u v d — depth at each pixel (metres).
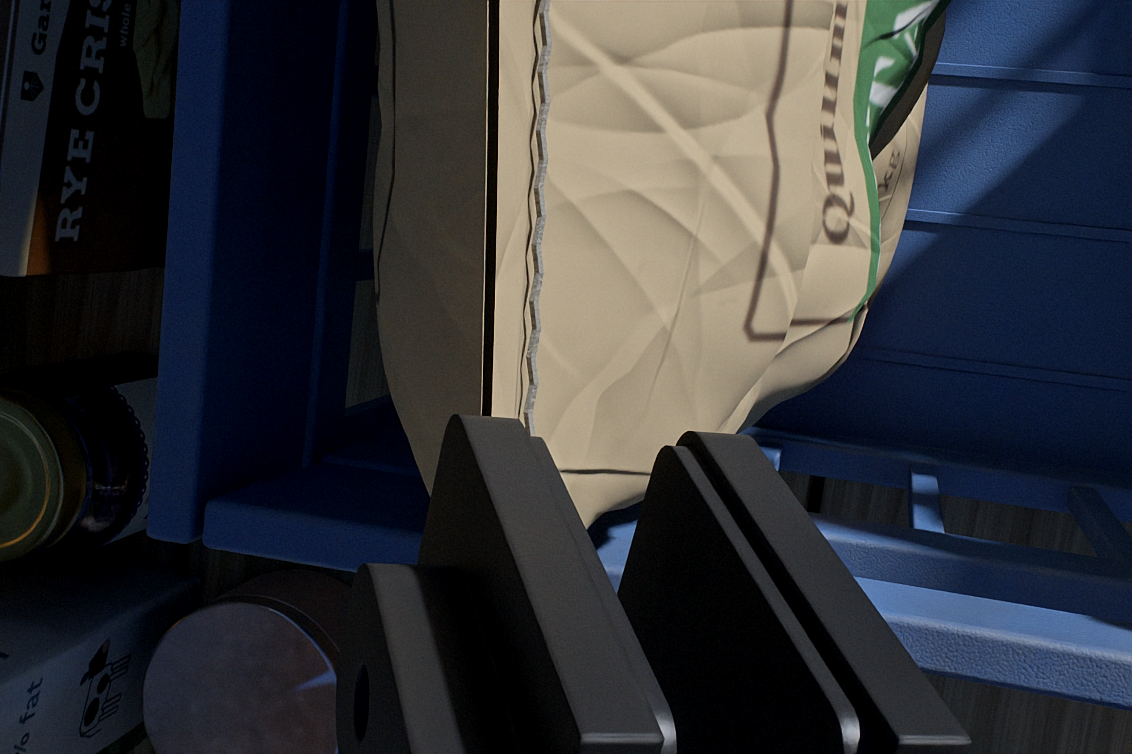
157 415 0.305
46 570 0.531
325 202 0.356
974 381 0.480
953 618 0.274
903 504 0.502
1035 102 0.467
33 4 0.433
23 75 0.436
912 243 0.480
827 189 0.287
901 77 0.329
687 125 0.223
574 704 0.082
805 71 0.241
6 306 0.576
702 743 0.107
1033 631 0.272
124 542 0.575
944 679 0.505
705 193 0.228
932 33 0.376
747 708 0.101
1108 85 0.460
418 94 0.232
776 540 0.104
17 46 0.430
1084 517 0.413
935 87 0.473
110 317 0.566
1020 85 0.467
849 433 0.492
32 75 0.439
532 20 0.193
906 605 0.280
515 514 0.100
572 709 0.082
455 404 0.220
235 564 0.565
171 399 0.303
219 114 0.294
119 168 0.496
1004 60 0.467
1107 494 0.448
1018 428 0.479
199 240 0.298
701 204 0.228
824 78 0.281
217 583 0.568
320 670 0.495
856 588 0.101
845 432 0.492
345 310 0.374
